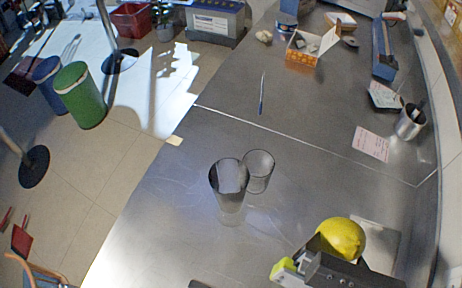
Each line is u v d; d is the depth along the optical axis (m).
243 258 0.450
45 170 1.513
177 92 1.901
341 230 0.309
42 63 1.480
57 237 1.258
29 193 1.410
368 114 0.643
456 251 0.273
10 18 3.167
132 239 0.465
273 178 0.541
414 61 0.718
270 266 0.441
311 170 0.551
